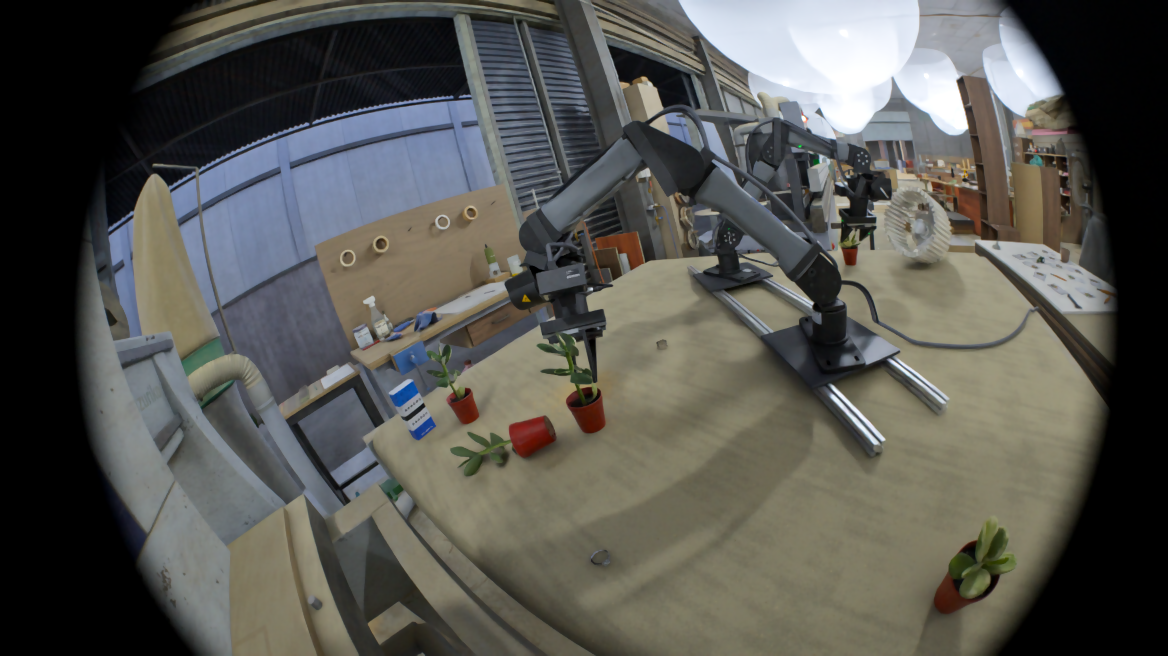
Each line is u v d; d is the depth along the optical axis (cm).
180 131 91.3
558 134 307.3
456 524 39.2
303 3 86.8
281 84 177.3
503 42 254.3
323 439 261.9
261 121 203.2
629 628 22.0
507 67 262.8
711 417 47.0
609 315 98.8
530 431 47.2
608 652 21.0
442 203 223.9
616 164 46.0
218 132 150.1
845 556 20.5
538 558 31.7
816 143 67.9
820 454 33.4
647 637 20.7
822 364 43.3
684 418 48.7
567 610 25.4
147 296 43.0
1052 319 57.5
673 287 107.2
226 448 40.2
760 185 40.5
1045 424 11.9
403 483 52.1
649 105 306.5
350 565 47.8
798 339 53.5
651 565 28.1
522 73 277.4
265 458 96.5
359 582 48.3
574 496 39.9
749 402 47.2
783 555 24.0
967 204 294.8
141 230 36.9
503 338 401.3
